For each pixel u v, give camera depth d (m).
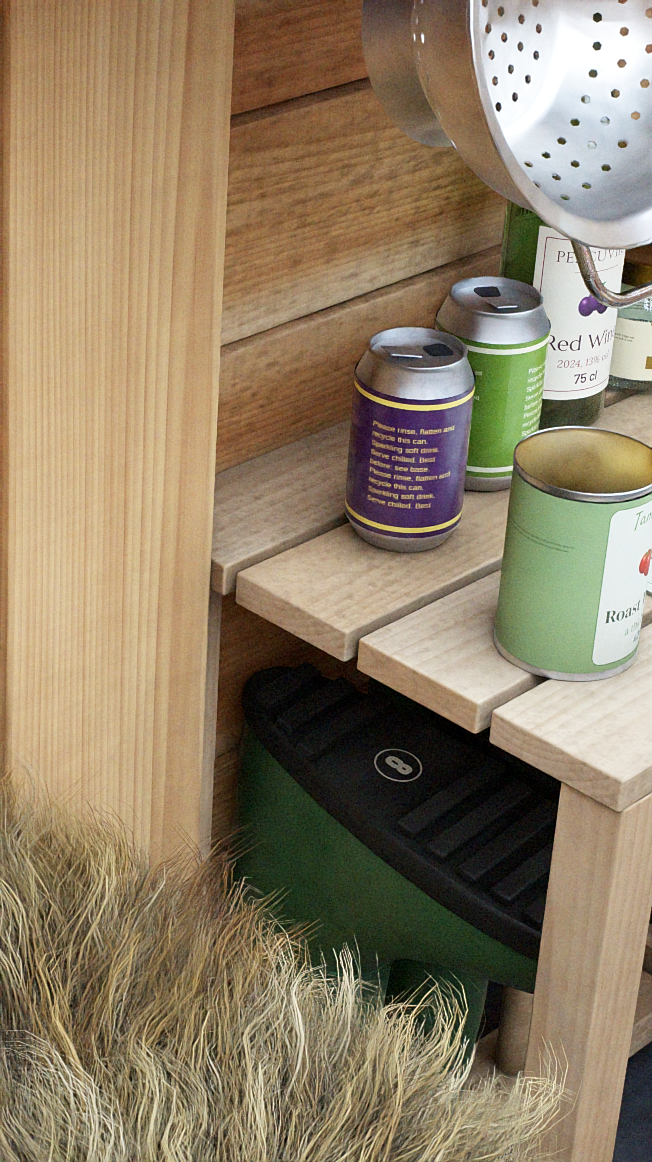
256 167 1.385
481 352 1.398
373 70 1.124
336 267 1.471
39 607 1.268
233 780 1.595
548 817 1.437
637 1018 1.881
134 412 1.264
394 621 1.331
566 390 1.507
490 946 1.393
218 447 1.456
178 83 1.195
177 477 1.309
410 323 1.546
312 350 1.484
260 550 1.374
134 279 1.226
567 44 1.172
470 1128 1.004
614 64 1.171
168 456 1.297
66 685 1.308
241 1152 0.978
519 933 1.374
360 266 1.488
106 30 1.148
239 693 1.566
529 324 1.401
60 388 1.217
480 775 1.456
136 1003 1.029
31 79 1.125
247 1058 0.981
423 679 1.272
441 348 1.354
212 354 1.291
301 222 1.432
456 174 1.522
